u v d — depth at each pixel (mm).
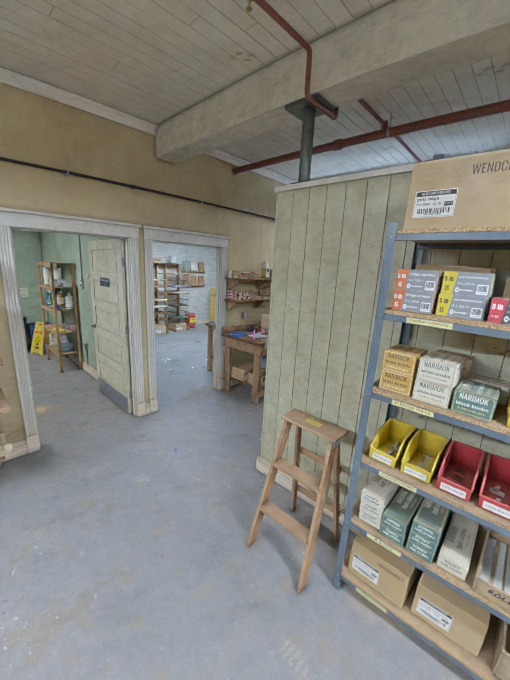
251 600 1637
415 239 1197
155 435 3210
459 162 1082
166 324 8390
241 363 4533
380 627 1523
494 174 1020
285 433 1922
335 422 2130
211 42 1822
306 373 2246
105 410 3684
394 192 1653
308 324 2174
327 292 2031
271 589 1701
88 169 2696
